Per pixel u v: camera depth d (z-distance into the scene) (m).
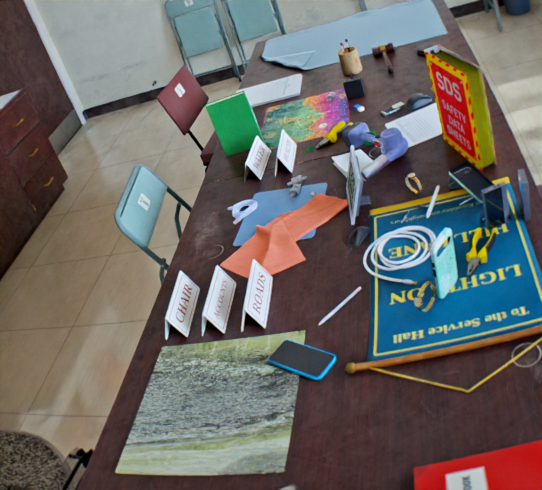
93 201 4.236
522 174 1.320
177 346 1.459
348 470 0.953
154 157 4.519
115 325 2.867
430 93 2.127
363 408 1.073
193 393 1.290
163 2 5.254
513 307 1.118
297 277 1.533
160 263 2.153
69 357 2.755
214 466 1.075
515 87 3.346
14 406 2.538
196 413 1.229
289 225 1.746
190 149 4.403
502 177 1.525
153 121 5.206
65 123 5.586
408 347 1.157
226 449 1.107
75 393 2.501
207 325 1.497
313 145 2.136
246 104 2.233
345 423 1.058
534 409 0.881
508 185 1.482
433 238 1.434
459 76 1.515
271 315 1.440
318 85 2.592
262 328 1.410
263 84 2.808
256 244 1.730
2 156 3.913
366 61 2.624
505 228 1.346
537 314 1.063
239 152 2.313
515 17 4.233
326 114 2.312
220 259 1.739
